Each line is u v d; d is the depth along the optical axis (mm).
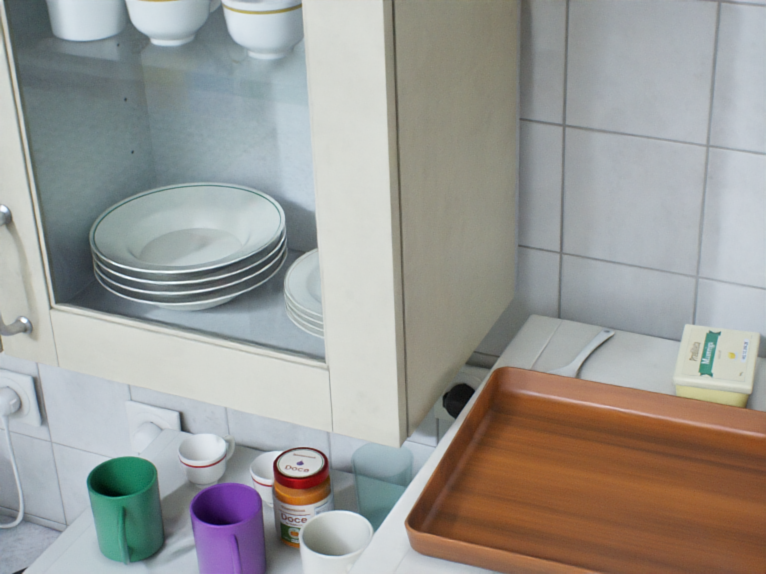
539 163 1569
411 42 1239
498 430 1409
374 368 1358
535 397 1453
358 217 1285
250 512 1670
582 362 1505
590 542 1263
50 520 2202
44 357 1538
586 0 1460
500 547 1261
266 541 1721
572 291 1627
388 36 1197
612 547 1256
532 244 1620
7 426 2076
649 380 1480
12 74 1378
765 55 1411
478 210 1471
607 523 1284
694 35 1431
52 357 1533
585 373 1495
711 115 1464
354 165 1261
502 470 1355
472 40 1370
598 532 1274
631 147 1515
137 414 1982
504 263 1578
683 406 1401
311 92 1244
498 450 1382
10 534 2176
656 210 1537
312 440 1898
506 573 1231
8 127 1406
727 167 1481
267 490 1747
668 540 1262
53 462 2134
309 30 1216
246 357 1419
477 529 1283
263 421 1919
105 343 1490
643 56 1463
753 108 1441
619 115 1504
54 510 2185
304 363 1397
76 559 1705
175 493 1806
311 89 1242
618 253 1580
